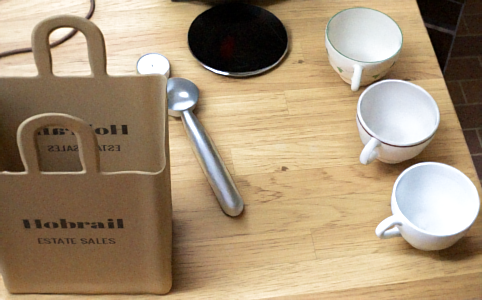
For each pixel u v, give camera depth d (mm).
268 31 1174
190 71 1134
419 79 1141
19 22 1174
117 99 878
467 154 1076
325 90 1125
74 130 742
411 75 1145
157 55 1127
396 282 974
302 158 1064
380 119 1082
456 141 1087
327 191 1039
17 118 894
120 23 1178
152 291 948
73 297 949
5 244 871
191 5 1201
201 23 1176
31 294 948
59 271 914
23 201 817
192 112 1074
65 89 864
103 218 842
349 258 989
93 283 935
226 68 1135
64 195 812
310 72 1141
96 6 1194
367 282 973
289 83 1129
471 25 2491
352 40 1148
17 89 861
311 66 1146
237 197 1009
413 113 1074
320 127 1091
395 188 967
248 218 1014
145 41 1161
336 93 1123
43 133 914
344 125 1094
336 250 994
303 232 1006
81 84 859
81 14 1185
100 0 1201
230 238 998
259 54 1151
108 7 1194
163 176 798
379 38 1140
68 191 808
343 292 965
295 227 1009
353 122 1097
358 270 981
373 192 1040
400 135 1079
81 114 893
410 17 1204
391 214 1024
